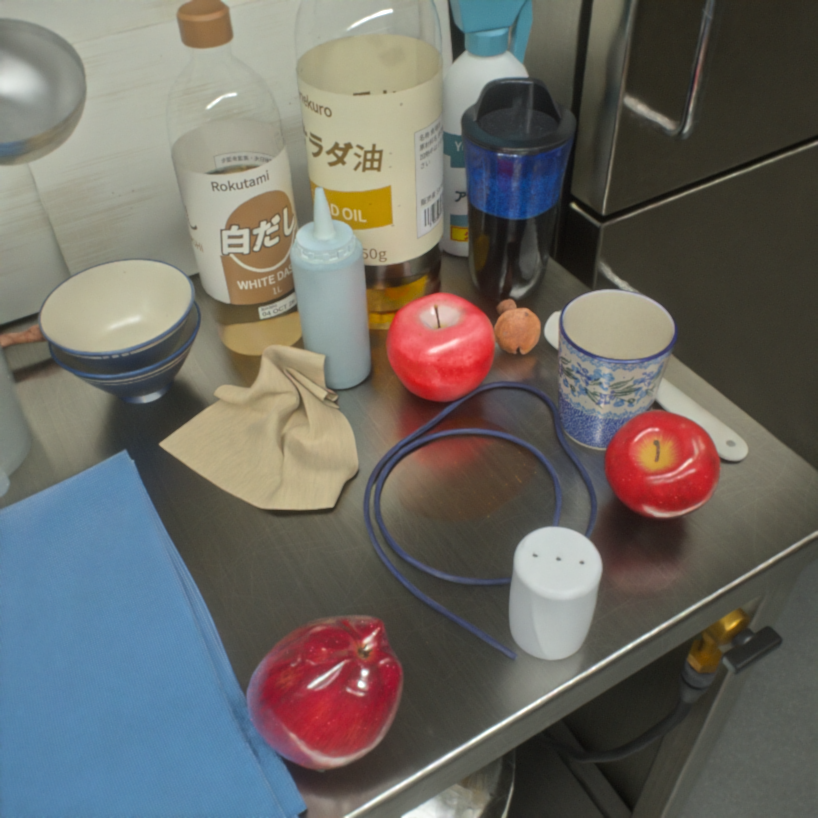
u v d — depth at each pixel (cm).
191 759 47.3
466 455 63.5
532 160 64.6
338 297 62.5
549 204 69.0
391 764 47.4
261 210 62.4
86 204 73.2
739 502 59.6
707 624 56.4
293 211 66.0
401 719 49.2
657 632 52.8
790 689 139.5
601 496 60.4
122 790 46.3
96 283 68.2
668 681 91.5
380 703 43.2
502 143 64.4
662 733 80.6
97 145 71.8
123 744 48.1
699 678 70.1
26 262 74.5
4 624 53.7
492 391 68.2
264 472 62.7
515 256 71.6
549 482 61.4
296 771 47.3
